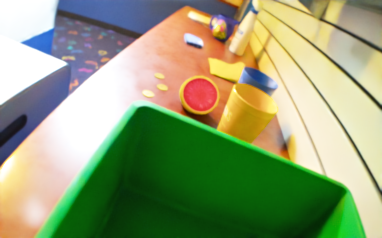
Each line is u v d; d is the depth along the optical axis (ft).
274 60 2.745
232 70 2.602
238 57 3.277
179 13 4.439
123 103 1.482
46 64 1.641
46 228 0.358
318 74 1.648
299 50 2.118
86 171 0.499
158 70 2.026
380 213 0.726
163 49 2.476
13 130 1.418
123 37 10.581
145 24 10.517
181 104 1.719
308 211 0.918
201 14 5.241
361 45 1.188
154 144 0.860
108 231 0.800
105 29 10.724
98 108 1.355
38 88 1.510
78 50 8.123
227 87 2.262
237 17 9.428
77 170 0.973
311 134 1.502
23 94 1.355
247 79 1.693
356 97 1.142
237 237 0.977
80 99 1.356
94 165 0.521
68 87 1.970
